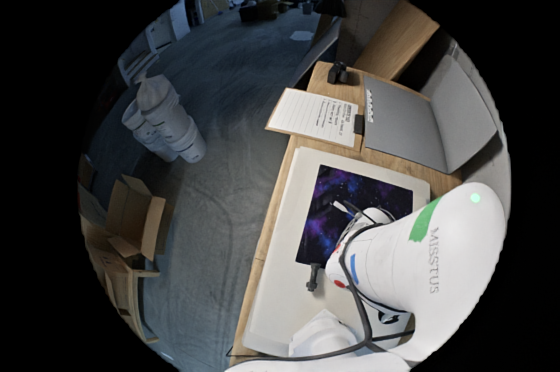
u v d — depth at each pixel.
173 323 0.962
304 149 0.522
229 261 1.221
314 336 0.282
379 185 0.482
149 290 1.056
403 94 0.673
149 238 0.928
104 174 1.497
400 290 0.075
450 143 0.518
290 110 0.609
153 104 0.776
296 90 0.650
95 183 1.446
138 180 0.934
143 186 0.984
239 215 1.348
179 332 0.930
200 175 1.467
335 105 0.621
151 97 0.738
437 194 0.503
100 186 1.427
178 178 1.458
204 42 2.610
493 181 0.304
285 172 0.529
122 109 2.008
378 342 0.315
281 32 2.544
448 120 0.523
